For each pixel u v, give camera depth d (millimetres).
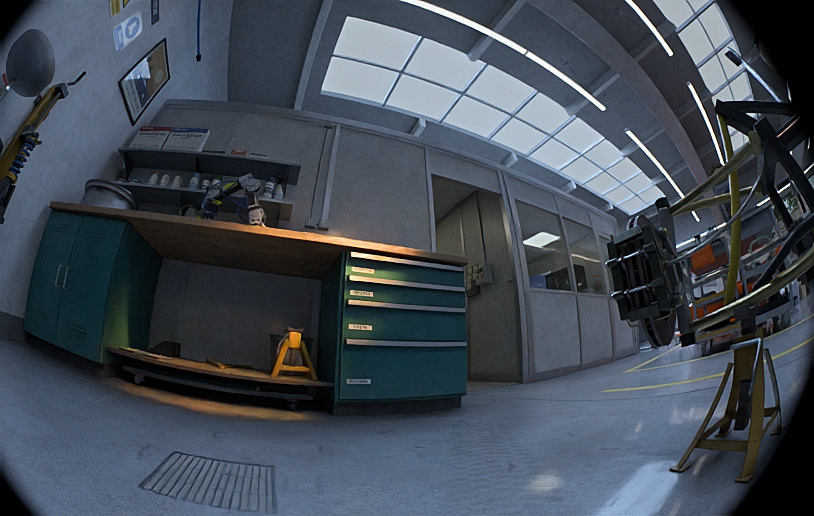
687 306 367
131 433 426
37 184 698
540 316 2646
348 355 1279
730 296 251
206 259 1664
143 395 832
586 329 2870
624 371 1712
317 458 612
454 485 443
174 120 2028
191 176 1942
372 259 1487
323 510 334
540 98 4005
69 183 1027
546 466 452
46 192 803
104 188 1134
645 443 364
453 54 3436
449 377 1401
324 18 2619
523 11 2354
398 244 2358
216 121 2177
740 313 186
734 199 242
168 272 1667
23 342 591
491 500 349
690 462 170
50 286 782
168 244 1421
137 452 344
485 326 3111
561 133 4739
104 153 1357
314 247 1445
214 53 2638
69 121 815
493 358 2867
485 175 3061
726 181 916
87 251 946
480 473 492
